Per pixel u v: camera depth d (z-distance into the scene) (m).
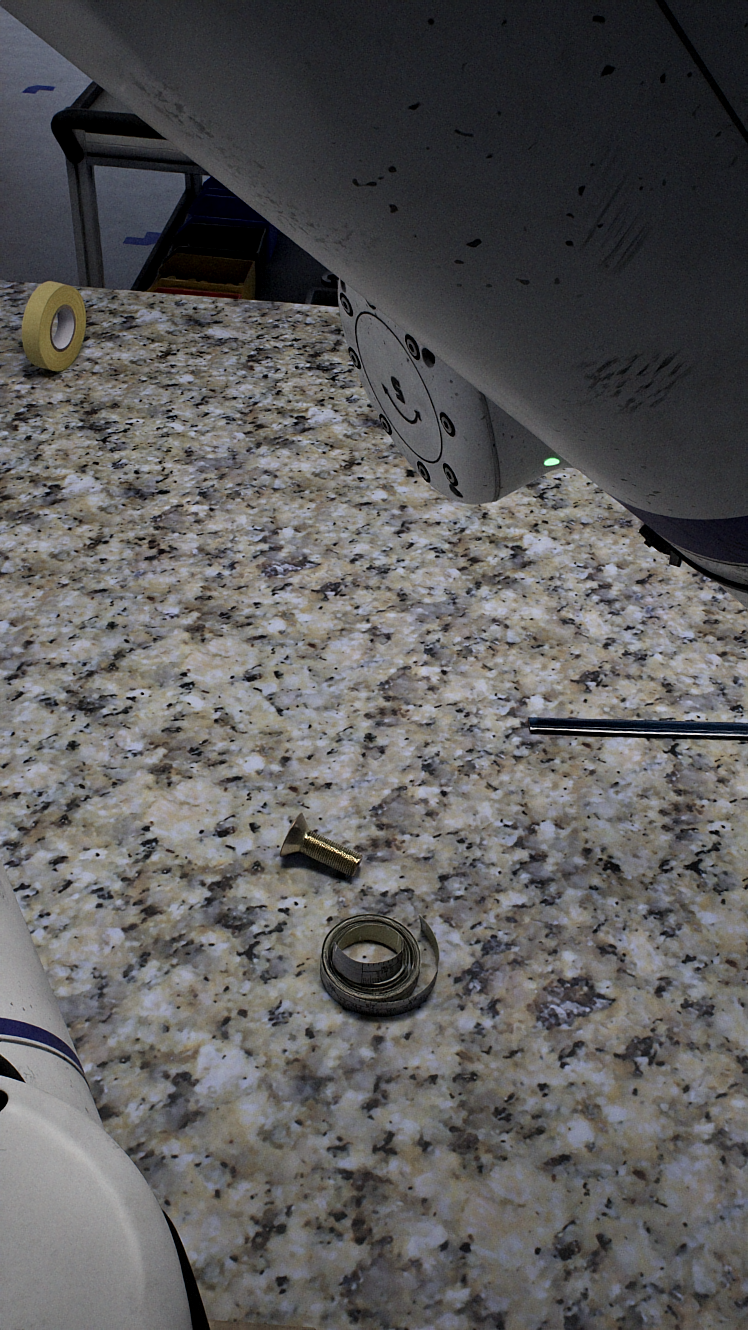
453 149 0.144
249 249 2.088
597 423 0.206
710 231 0.163
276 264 2.135
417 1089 0.645
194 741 0.829
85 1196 0.305
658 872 0.768
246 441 1.125
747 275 0.172
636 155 0.149
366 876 0.751
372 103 0.137
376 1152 0.618
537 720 0.859
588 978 0.705
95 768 0.805
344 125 0.140
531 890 0.751
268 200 0.163
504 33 0.131
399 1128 0.628
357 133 0.142
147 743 0.825
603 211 0.156
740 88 0.149
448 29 0.129
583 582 0.993
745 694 0.901
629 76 0.140
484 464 0.381
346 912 0.729
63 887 0.731
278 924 0.720
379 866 0.757
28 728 0.829
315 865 0.755
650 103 0.144
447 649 0.919
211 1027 0.666
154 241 3.471
